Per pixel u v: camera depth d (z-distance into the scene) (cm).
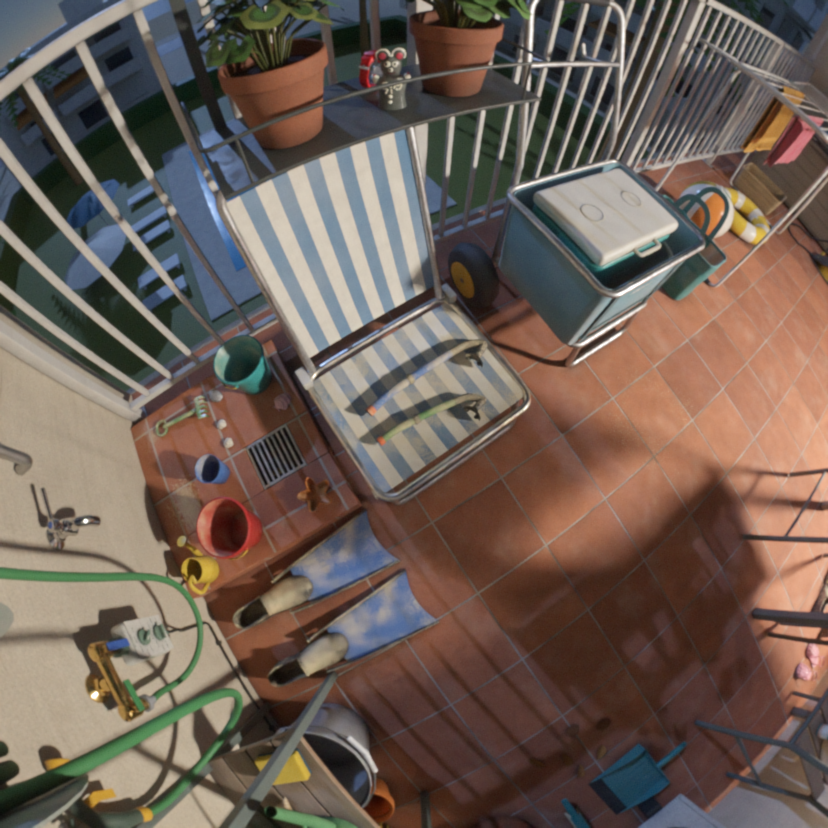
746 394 125.9
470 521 109.1
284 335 127.0
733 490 113.0
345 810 49.8
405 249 92.2
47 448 62.6
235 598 99.0
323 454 107.5
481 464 114.6
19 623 33.5
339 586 101.0
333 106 55.4
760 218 153.3
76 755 26.9
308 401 119.5
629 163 141.6
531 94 59.3
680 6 61.2
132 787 31.5
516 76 78.0
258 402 111.9
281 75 36.7
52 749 23.5
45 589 43.9
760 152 171.7
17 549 41.5
